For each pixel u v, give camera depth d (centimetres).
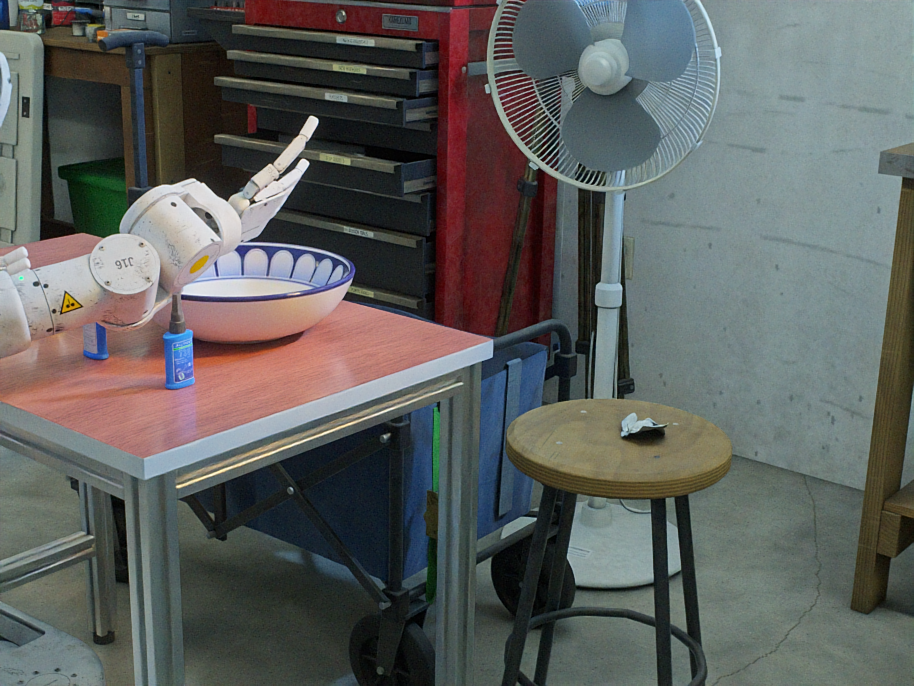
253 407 153.3
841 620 265.3
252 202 171.2
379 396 164.5
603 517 288.2
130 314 157.4
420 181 322.3
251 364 167.8
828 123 311.5
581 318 349.5
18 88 397.9
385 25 324.1
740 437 344.7
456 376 177.0
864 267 313.8
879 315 314.1
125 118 381.9
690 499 319.5
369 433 218.9
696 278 342.4
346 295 347.6
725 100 326.4
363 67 318.5
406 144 328.9
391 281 335.9
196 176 394.3
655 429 203.5
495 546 240.8
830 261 318.7
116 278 153.1
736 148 327.5
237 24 362.3
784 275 327.0
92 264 153.1
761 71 319.0
